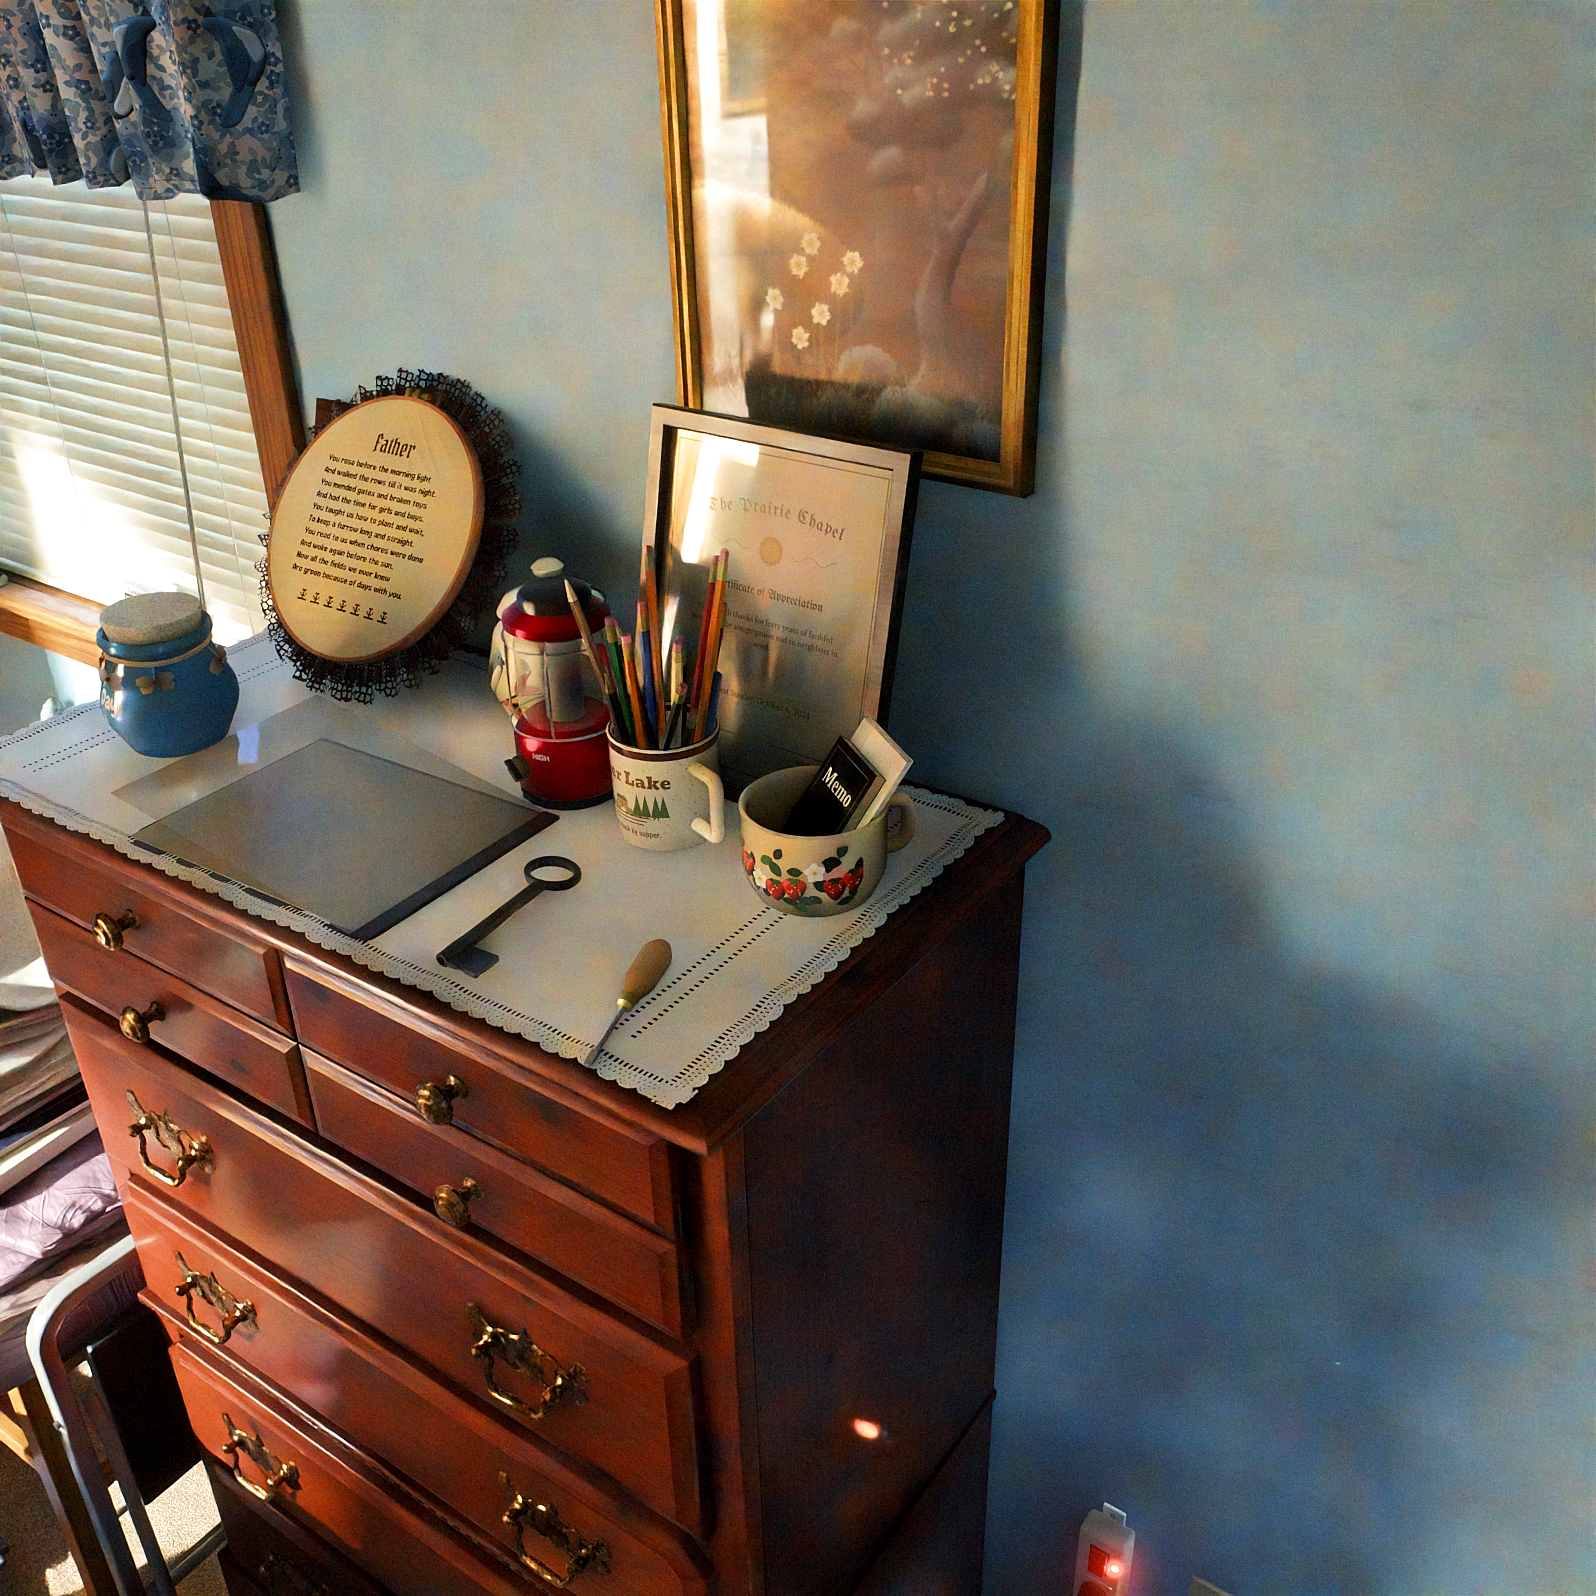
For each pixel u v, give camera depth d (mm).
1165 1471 1486
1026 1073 1376
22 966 1874
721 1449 1112
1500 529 953
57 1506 1870
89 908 1308
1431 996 1112
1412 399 951
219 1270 1476
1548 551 942
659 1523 1196
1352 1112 1193
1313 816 1108
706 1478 1134
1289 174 939
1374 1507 1349
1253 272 975
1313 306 963
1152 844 1197
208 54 1349
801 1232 1082
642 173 1215
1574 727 976
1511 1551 1280
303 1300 1403
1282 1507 1414
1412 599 1002
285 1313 1425
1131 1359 1449
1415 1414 1279
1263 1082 1230
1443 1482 1292
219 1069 1291
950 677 1244
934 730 1276
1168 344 1026
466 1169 1118
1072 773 1213
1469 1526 1295
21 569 2085
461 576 1361
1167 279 1009
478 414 1408
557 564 1303
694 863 1167
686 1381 1074
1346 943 1135
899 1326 1284
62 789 1283
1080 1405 1518
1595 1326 1146
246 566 1791
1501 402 923
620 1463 1167
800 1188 1062
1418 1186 1185
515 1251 1157
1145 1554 1554
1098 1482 1551
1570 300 880
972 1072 1268
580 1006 1011
